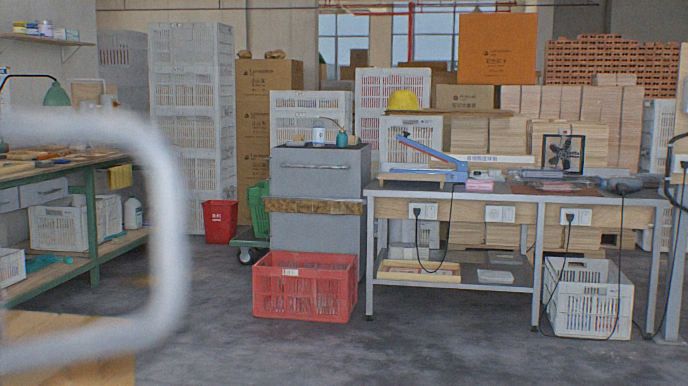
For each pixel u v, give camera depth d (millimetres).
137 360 3014
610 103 5088
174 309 554
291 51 12424
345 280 3470
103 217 4571
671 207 5090
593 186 3541
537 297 3383
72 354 572
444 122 5330
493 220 3352
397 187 3506
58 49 4913
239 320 3545
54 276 3661
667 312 3270
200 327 3436
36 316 2215
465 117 4610
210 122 5445
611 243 5423
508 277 3462
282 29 12387
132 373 2208
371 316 3626
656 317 3651
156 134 537
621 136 5116
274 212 3859
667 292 3274
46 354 575
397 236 3991
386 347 3192
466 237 4749
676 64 5950
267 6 12366
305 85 12410
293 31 12289
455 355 3103
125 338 560
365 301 3882
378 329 3431
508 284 3439
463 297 3974
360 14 16204
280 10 12338
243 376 2856
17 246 4340
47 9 4766
